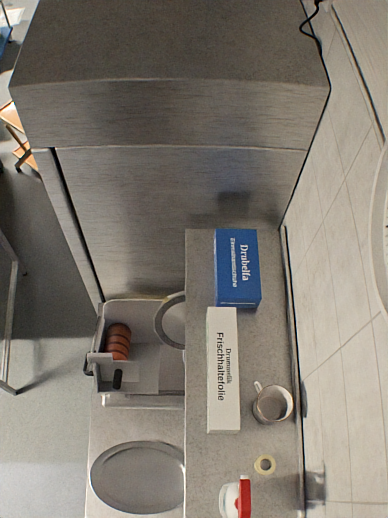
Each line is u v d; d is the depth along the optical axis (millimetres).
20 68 847
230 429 1036
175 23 885
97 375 1389
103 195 1198
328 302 909
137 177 1123
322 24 814
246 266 1183
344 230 808
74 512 2440
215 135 969
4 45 3525
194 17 893
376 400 671
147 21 890
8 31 3599
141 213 1280
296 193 1138
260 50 848
